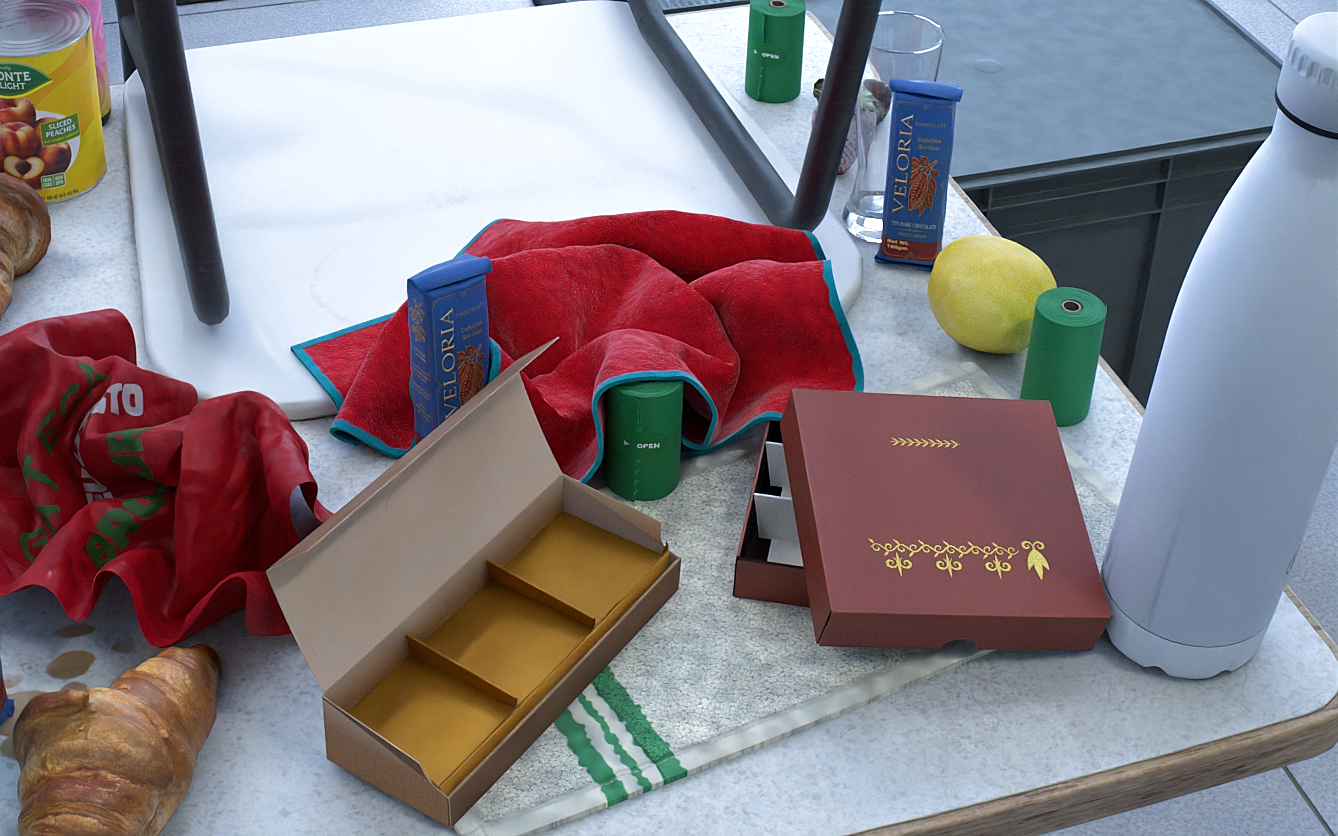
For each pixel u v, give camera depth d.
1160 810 1.654
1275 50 2.869
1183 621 0.813
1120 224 1.868
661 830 0.775
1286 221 0.725
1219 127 1.868
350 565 0.814
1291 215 0.724
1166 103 1.911
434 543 0.849
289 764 0.811
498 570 0.869
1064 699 0.828
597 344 0.992
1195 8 2.085
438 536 0.851
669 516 0.939
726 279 1.002
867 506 0.869
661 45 1.297
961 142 1.858
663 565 0.887
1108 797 0.791
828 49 1.350
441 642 0.846
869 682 0.839
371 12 3.032
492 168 1.203
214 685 0.827
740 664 0.851
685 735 0.816
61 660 0.863
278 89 1.292
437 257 1.121
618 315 1.026
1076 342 0.968
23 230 1.117
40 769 0.756
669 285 1.014
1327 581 1.895
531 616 0.859
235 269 1.114
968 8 2.095
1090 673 0.841
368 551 0.822
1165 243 1.893
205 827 0.780
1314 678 0.828
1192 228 1.892
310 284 1.100
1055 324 0.968
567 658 0.830
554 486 0.907
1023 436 0.910
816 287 0.983
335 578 0.807
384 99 1.278
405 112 1.263
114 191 1.209
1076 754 0.800
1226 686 0.828
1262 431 0.755
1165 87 1.938
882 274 1.117
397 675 0.829
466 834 0.772
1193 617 0.810
